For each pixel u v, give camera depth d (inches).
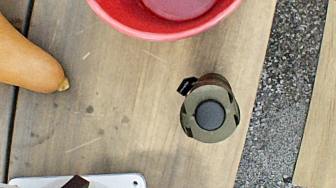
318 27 41.01
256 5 11.36
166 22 11.05
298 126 42.55
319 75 41.39
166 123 12.05
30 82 11.17
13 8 12.27
